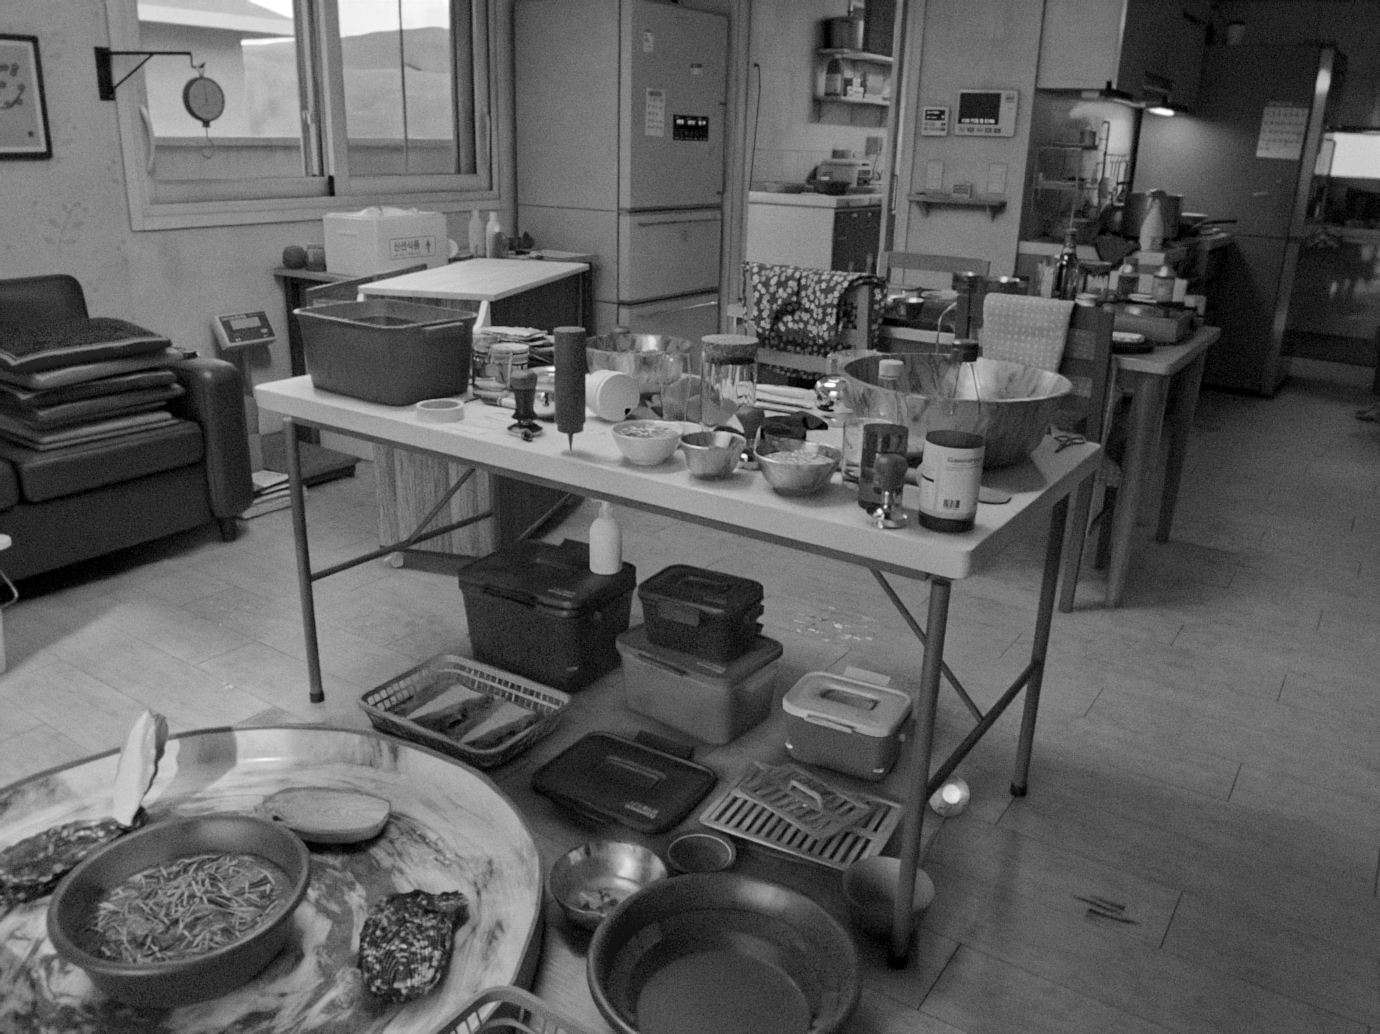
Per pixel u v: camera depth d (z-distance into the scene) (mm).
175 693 2500
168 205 3794
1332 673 2759
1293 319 6137
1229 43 5715
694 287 5395
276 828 1814
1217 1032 1606
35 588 3039
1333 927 1833
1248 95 5578
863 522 1534
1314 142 5466
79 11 3399
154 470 3086
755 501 1609
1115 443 3124
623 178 4819
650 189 4936
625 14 4593
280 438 4385
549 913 1831
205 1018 1574
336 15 4210
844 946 1585
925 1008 1647
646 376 2239
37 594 3000
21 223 3396
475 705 2457
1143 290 3654
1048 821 2121
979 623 3003
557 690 2441
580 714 2472
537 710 2458
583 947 1756
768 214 6703
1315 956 1764
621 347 2422
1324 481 4427
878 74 8096
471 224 4615
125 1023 1557
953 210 4842
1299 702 2607
